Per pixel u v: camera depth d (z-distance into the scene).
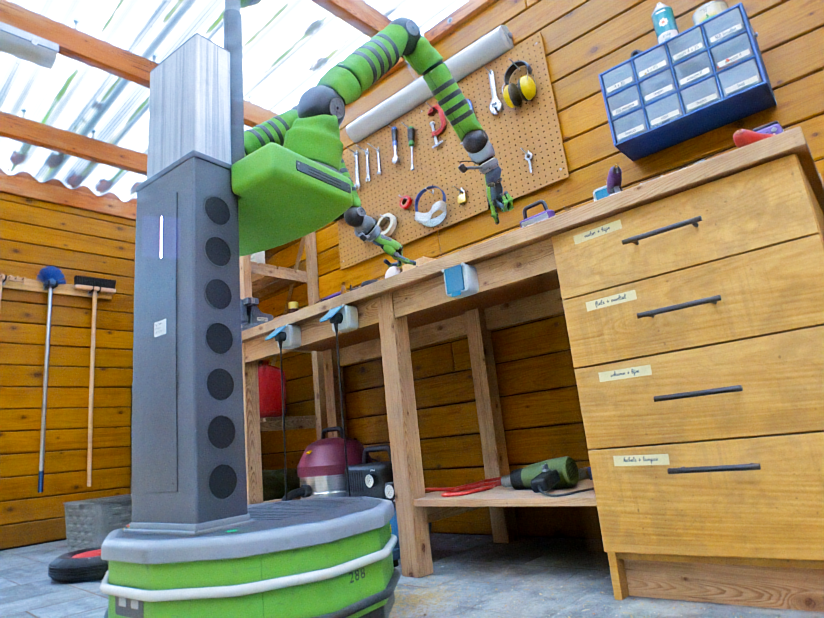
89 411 3.354
